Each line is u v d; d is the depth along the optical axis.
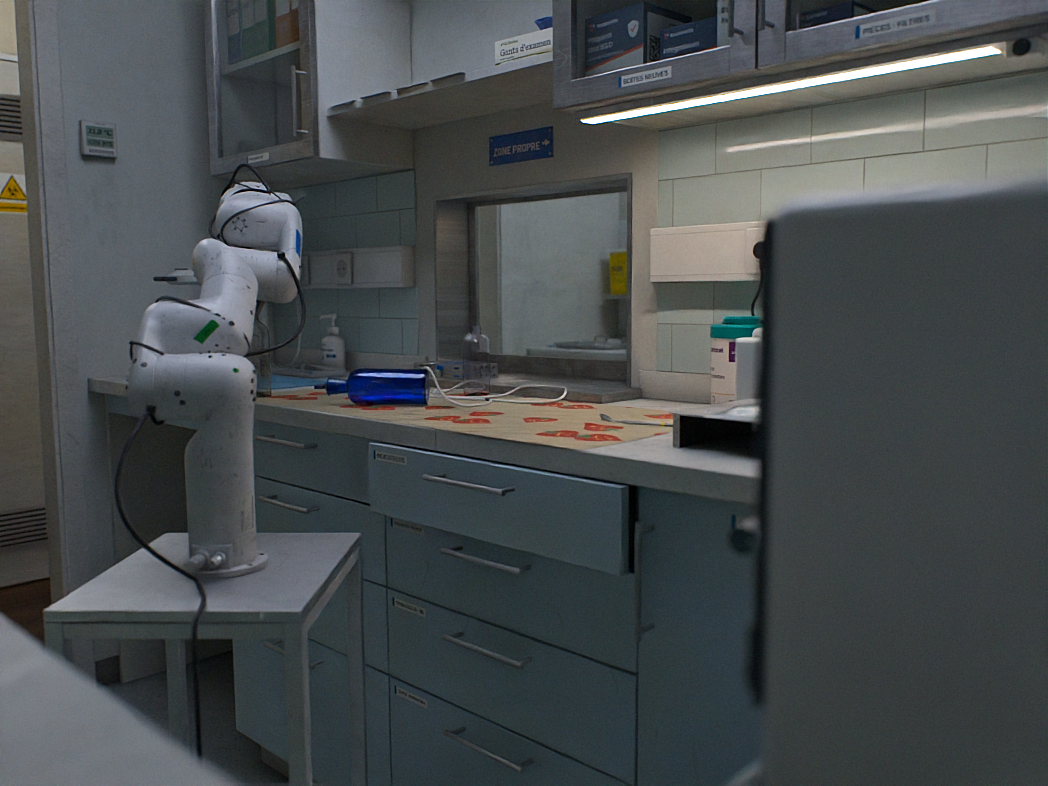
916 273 0.403
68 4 2.481
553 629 1.421
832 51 1.312
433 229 2.415
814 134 1.658
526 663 1.468
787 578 0.459
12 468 3.568
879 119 1.575
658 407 1.808
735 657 1.194
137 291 2.666
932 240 0.397
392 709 1.732
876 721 0.432
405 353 2.526
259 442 1.997
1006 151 1.441
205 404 1.288
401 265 2.445
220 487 1.300
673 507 1.244
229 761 2.232
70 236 2.524
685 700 1.256
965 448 0.394
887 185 1.574
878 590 0.426
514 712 1.497
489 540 1.455
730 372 1.672
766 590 0.474
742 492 1.138
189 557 1.334
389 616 1.716
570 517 1.330
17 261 3.532
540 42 1.838
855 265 0.422
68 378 2.532
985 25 1.179
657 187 1.912
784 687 0.465
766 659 0.475
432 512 1.548
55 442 2.529
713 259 1.777
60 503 2.549
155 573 1.323
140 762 0.443
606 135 1.994
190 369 1.285
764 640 0.482
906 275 0.406
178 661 1.550
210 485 1.297
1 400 3.524
